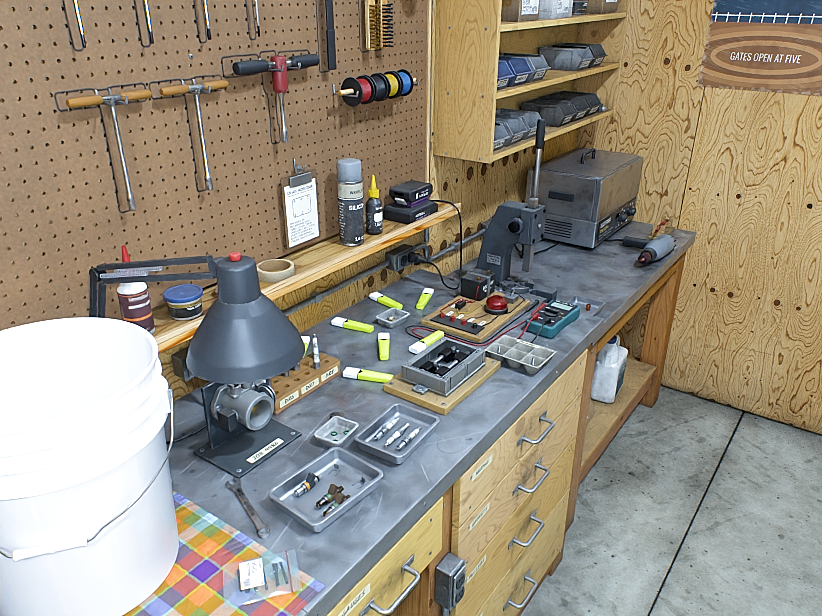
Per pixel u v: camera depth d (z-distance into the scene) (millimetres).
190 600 1020
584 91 2793
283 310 1711
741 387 3002
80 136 1167
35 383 1066
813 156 2535
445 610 1460
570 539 2340
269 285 1504
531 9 2050
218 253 1478
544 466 1770
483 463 1417
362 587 1120
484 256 2170
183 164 1348
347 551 1106
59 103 1126
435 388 1491
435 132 2083
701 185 2797
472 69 1934
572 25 2668
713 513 2461
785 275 2734
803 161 2559
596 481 2612
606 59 2698
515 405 1489
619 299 2183
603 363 2641
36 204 1136
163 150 1303
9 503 846
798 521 2430
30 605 934
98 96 1147
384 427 1381
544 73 2200
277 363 846
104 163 1214
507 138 2073
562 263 2467
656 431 2906
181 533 1143
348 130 1724
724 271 2866
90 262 1240
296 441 1371
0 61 1041
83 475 856
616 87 2713
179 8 1258
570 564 2240
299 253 1685
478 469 1402
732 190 2736
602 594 2133
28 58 1072
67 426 827
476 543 1503
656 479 2625
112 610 978
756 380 2953
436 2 1927
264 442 1359
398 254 2023
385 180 1910
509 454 1533
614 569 2223
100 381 1096
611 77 2711
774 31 2468
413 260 2057
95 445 860
